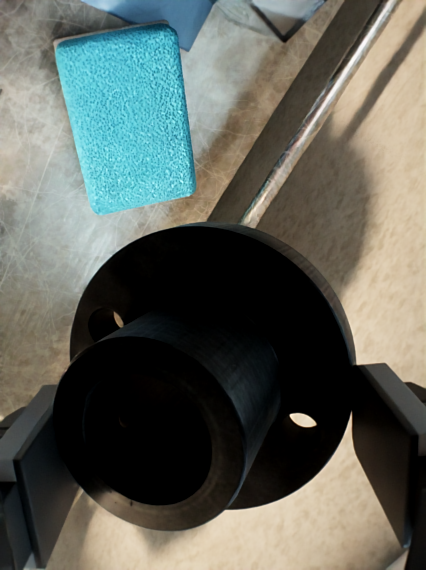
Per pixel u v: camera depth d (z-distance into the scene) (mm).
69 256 334
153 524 97
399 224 295
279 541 292
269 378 108
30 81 271
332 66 401
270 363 111
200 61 290
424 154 294
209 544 343
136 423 116
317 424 116
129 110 264
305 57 305
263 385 103
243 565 309
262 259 113
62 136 292
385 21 244
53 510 94
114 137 269
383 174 318
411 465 82
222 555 328
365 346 288
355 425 117
